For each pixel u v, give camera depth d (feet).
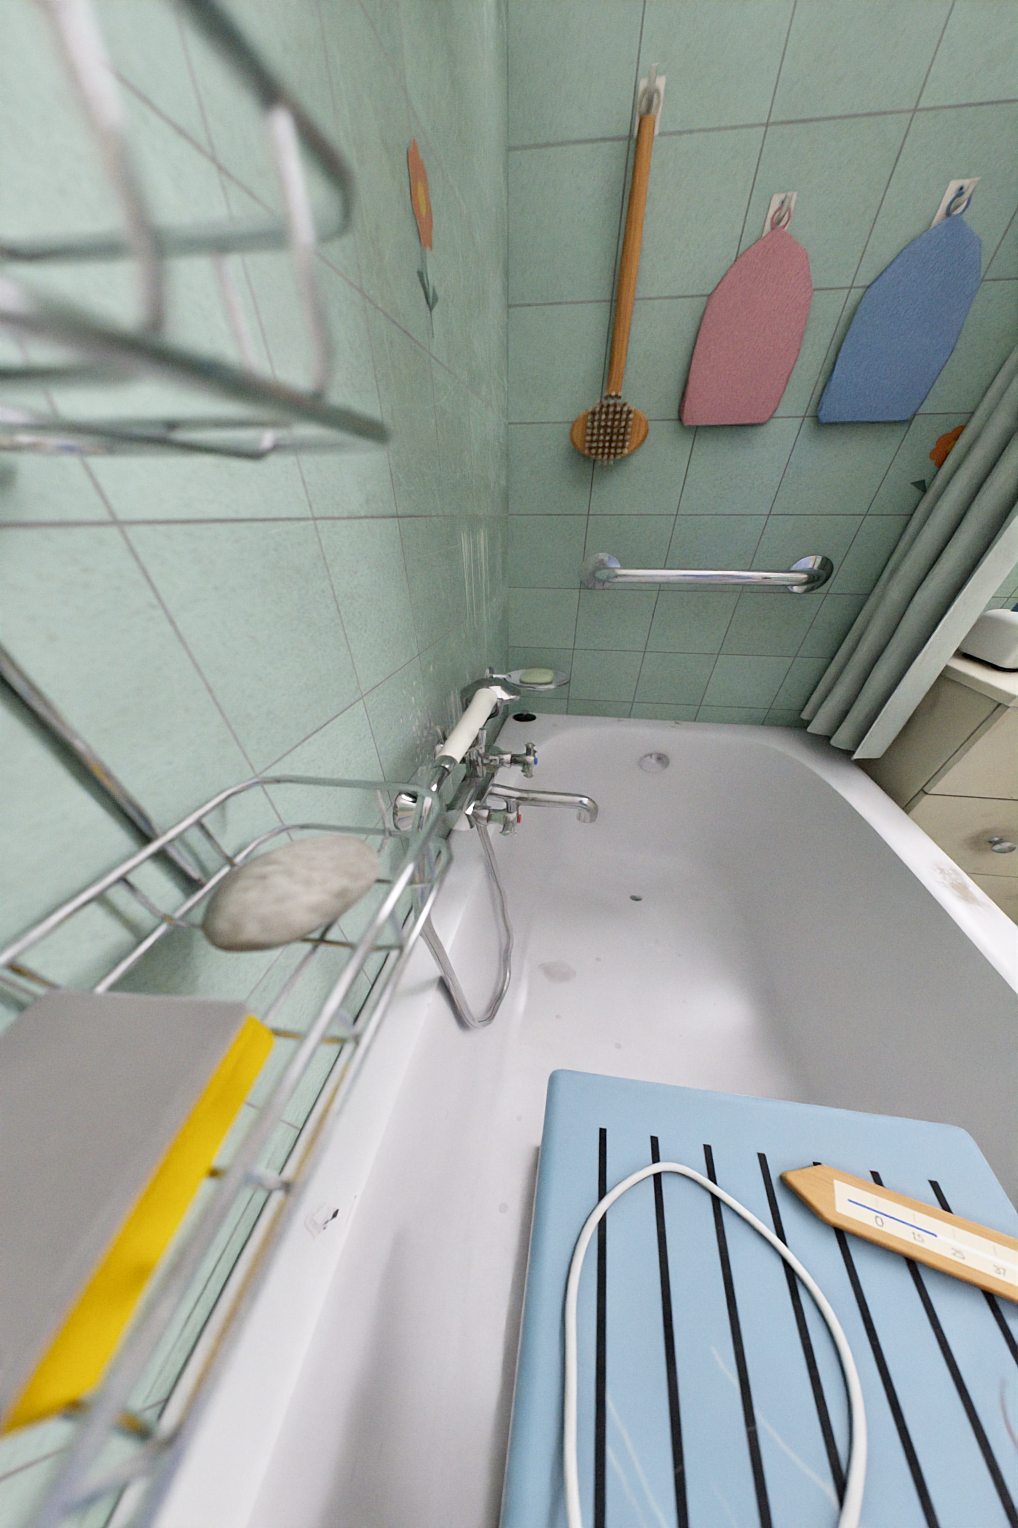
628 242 1.907
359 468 1.084
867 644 2.667
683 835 3.912
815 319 2.052
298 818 1.031
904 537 2.471
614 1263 1.017
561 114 1.768
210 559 0.706
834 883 2.649
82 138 0.478
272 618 0.860
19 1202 0.324
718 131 1.748
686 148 1.784
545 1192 1.126
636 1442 0.821
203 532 0.687
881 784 2.977
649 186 1.859
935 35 1.560
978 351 2.054
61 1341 0.291
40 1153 0.348
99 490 0.539
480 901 2.188
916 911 2.058
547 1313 0.953
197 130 0.596
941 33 1.557
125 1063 0.405
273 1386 0.866
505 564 2.893
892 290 1.911
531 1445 0.819
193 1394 0.317
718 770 3.566
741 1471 0.796
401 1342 1.426
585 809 1.821
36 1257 0.300
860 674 2.761
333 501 1.000
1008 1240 1.024
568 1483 0.769
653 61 1.664
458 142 1.379
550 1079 1.361
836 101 1.671
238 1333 0.343
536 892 3.571
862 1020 2.238
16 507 0.466
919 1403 0.857
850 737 2.811
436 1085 1.682
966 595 2.147
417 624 1.575
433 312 1.367
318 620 1.004
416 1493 1.376
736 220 1.889
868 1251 1.033
